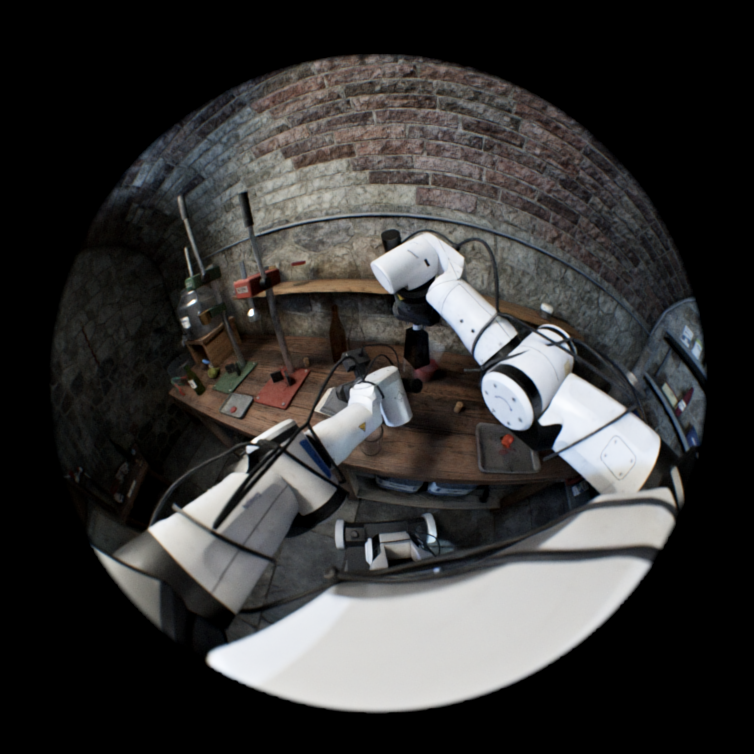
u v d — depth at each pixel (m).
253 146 0.195
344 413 0.305
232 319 0.874
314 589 0.070
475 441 0.558
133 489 0.389
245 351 0.950
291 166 0.363
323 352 0.922
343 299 0.867
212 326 0.750
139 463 0.550
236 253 0.720
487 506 0.931
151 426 0.913
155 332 0.900
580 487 0.778
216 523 0.068
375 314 0.898
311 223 0.616
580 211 0.212
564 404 0.125
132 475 0.458
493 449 0.526
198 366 0.852
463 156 0.276
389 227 0.602
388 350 0.939
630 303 0.320
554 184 0.192
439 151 0.284
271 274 0.472
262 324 1.047
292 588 0.609
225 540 0.066
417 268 0.257
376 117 0.167
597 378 0.742
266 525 0.112
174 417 1.241
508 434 0.533
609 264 0.295
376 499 1.022
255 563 0.076
